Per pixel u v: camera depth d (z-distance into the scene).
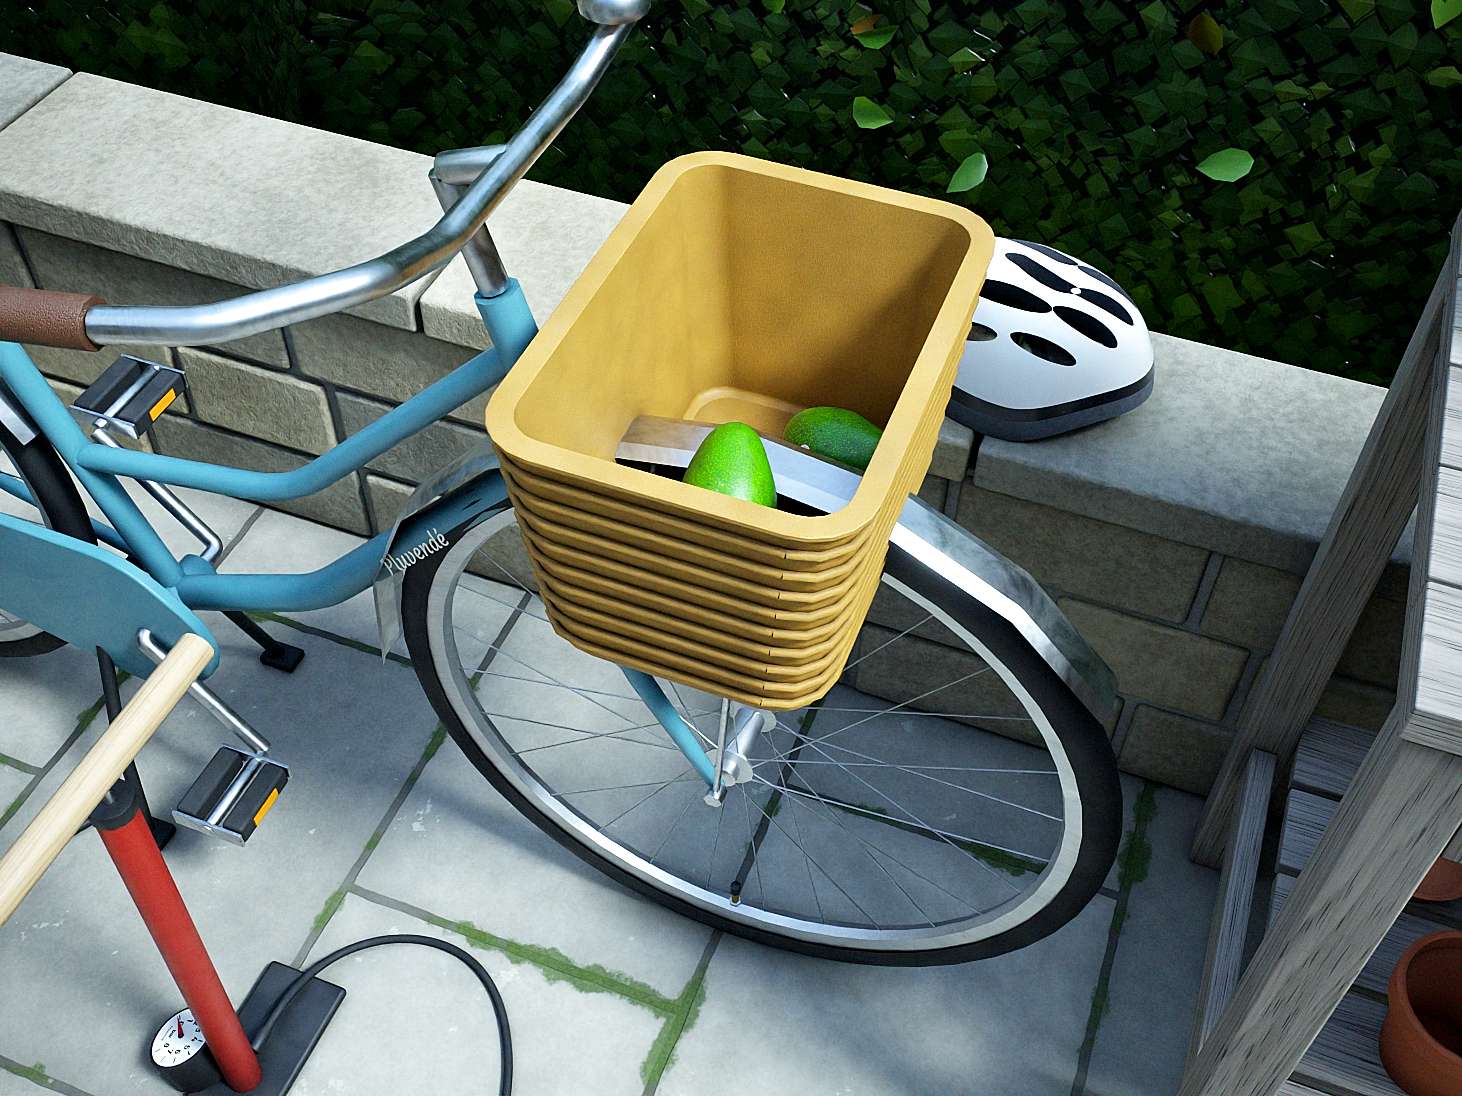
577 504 0.971
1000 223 2.021
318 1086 1.528
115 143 1.830
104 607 1.544
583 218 1.744
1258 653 1.585
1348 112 1.715
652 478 0.934
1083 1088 1.539
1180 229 1.904
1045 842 1.731
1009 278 1.467
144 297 1.835
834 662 1.062
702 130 2.051
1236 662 1.597
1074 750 1.208
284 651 1.879
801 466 1.125
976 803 1.765
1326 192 1.787
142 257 1.763
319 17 2.096
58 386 2.033
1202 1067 1.187
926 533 1.116
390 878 1.687
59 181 1.776
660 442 1.147
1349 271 1.857
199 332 0.808
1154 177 1.877
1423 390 1.191
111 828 1.144
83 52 2.375
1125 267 1.977
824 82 1.933
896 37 1.865
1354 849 0.910
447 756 1.797
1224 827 1.652
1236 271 1.905
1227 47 1.732
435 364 1.725
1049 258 1.497
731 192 1.176
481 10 2.077
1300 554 1.444
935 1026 1.581
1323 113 1.728
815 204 1.156
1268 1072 1.117
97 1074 1.533
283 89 2.217
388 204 1.756
